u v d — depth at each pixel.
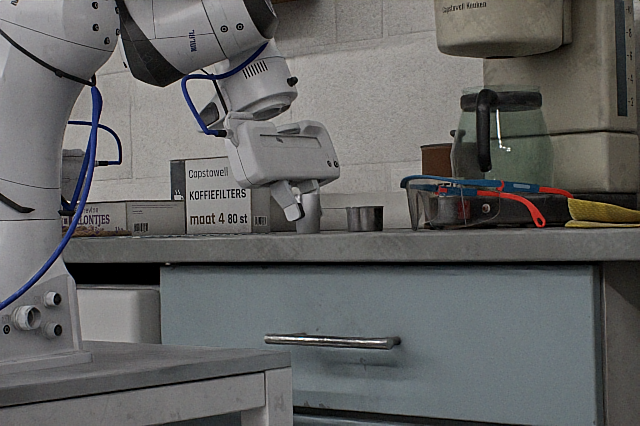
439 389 1.443
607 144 1.789
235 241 1.602
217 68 1.707
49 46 1.340
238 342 1.628
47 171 1.387
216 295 1.650
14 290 1.331
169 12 1.603
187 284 1.682
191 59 1.618
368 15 2.254
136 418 1.286
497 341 1.396
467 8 1.709
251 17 1.601
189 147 2.522
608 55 1.795
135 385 1.283
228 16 1.597
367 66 2.256
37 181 1.378
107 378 1.259
